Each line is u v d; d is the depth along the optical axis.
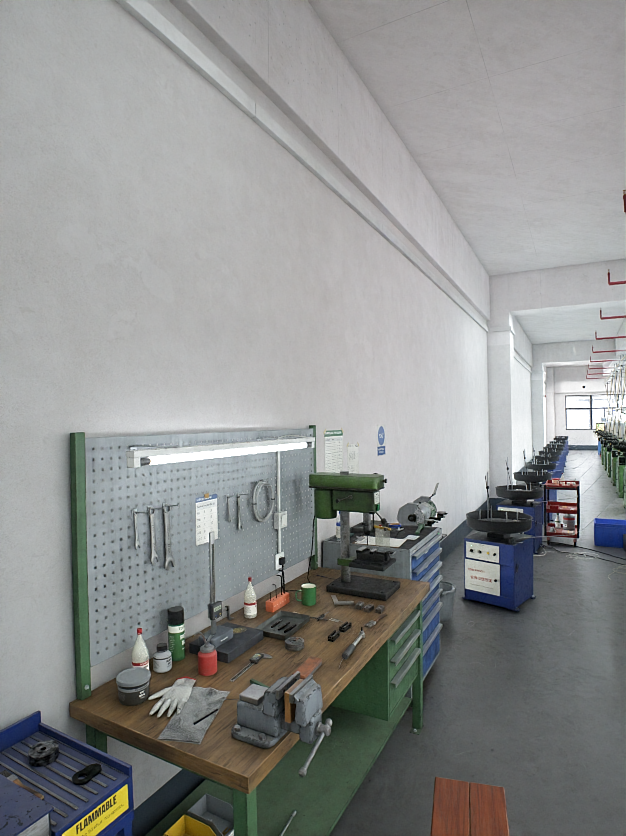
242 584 2.478
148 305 2.022
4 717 1.466
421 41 3.511
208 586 2.251
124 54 1.911
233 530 2.423
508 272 9.315
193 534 2.172
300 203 3.157
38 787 1.251
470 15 3.264
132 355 1.946
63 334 1.680
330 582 2.904
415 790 2.336
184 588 2.114
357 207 3.894
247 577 2.516
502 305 9.446
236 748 1.412
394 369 4.709
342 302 3.696
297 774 2.219
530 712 2.952
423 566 3.176
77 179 1.729
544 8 3.190
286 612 2.398
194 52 2.225
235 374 2.532
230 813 1.934
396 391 4.749
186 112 2.229
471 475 7.968
